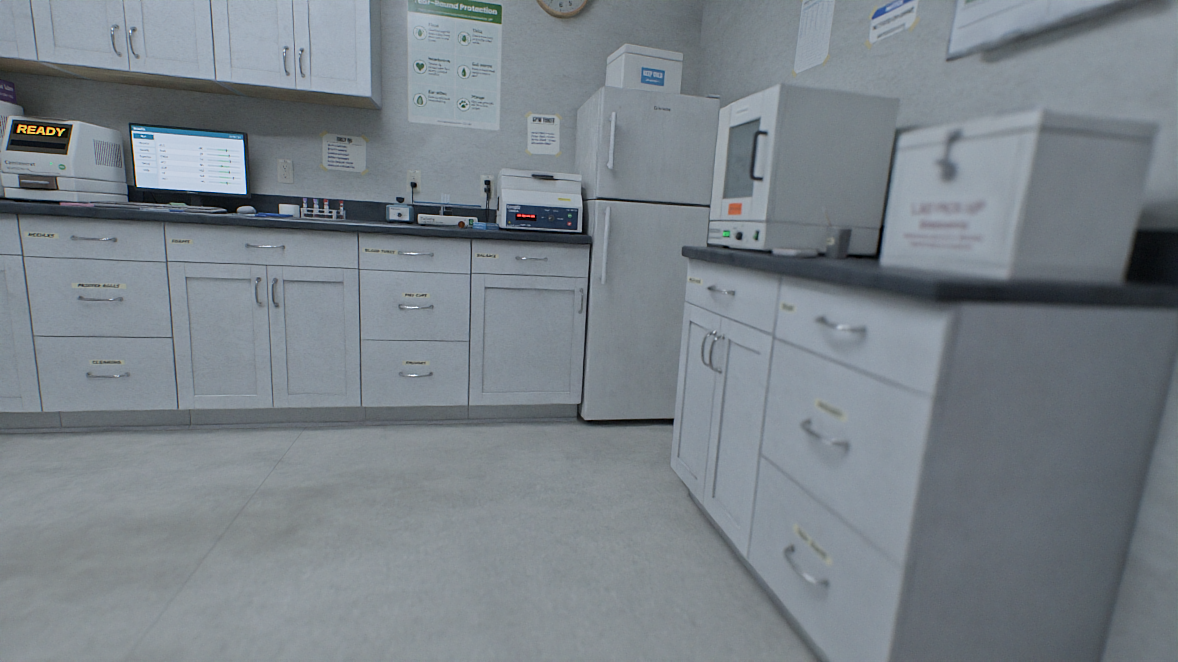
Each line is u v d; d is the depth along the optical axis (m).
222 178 2.605
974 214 0.993
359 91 2.520
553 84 3.001
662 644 1.349
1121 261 0.974
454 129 2.937
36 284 2.166
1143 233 1.053
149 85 2.597
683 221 2.645
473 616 1.405
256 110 2.731
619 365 2.711
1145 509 1.061
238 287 2.323
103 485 1.939
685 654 1.322
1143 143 0.937
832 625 1.161
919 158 1.116
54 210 2.105
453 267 2.485
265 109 2.738
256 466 2.140
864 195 1.595
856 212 1.600
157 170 2.556
